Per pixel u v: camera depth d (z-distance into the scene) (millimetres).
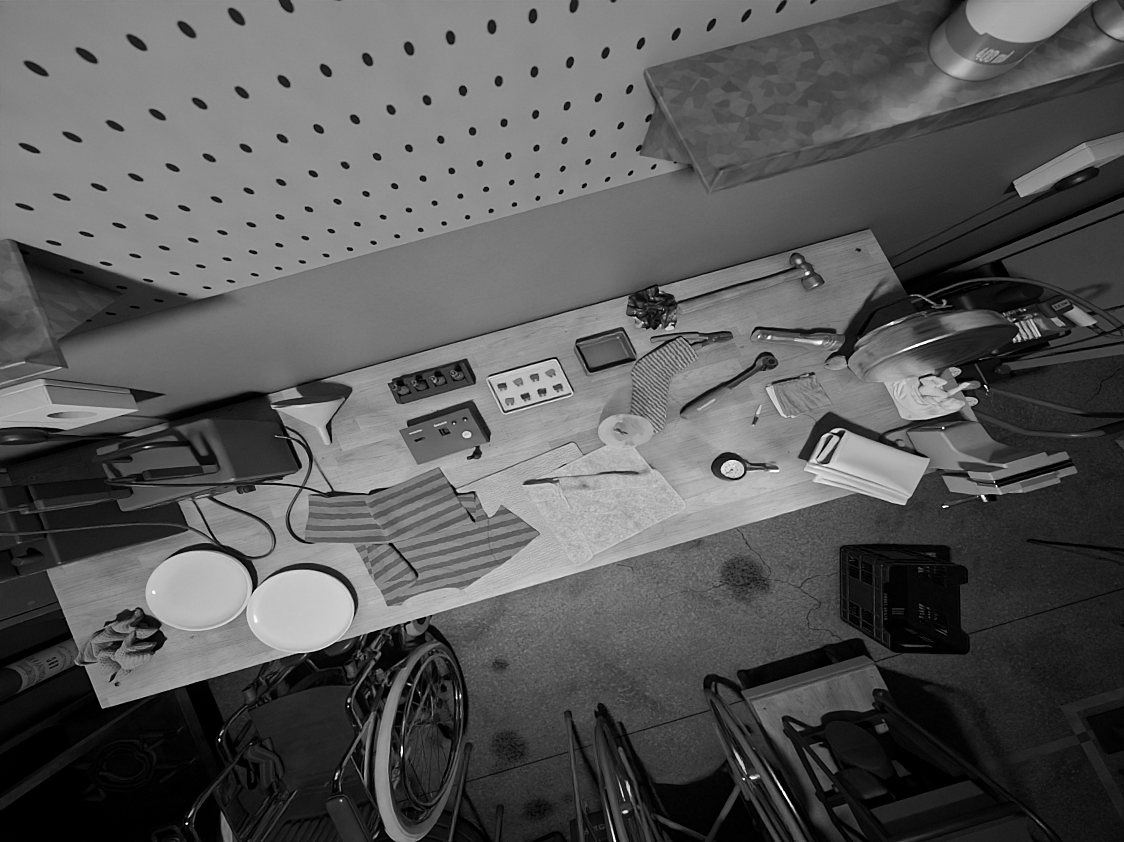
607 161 274
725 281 630
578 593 1458
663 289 630
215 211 222
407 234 293
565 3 165
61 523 460
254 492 610
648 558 1465
